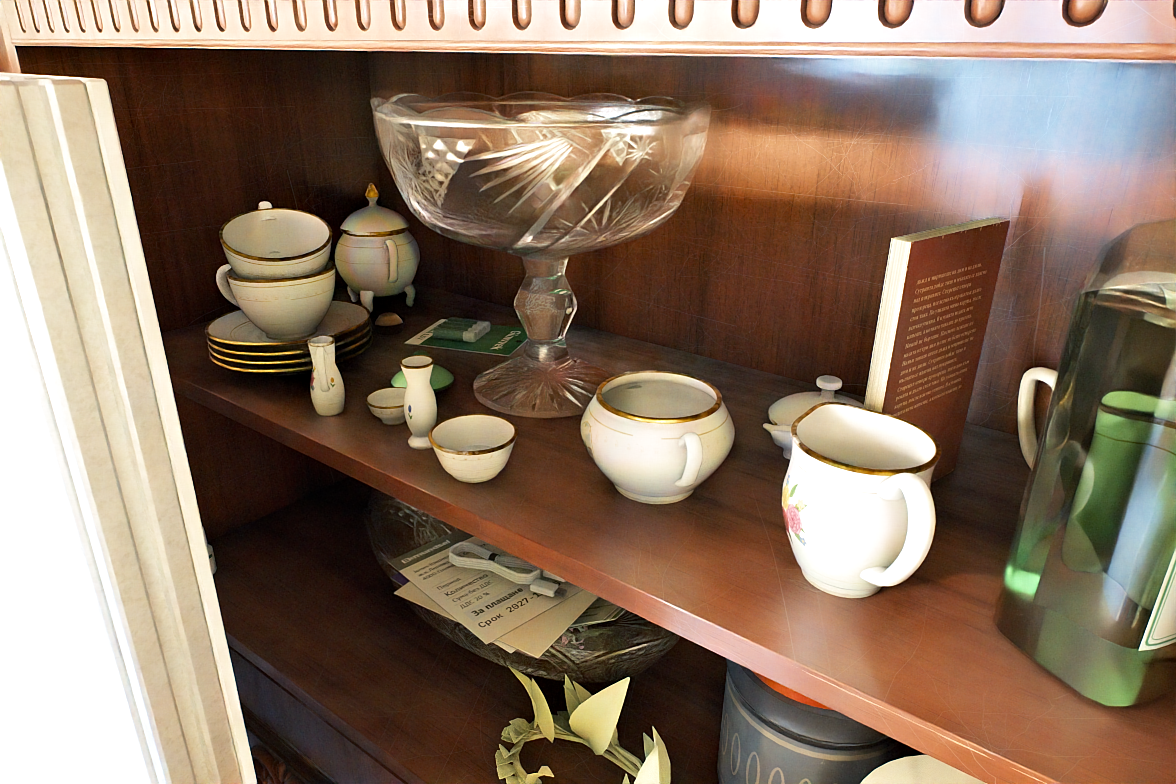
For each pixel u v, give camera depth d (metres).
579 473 0.539
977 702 0.352
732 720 0.561
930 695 0.356
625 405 0.552
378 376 0.695
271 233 0.710
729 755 0.573
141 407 0.282
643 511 0.495
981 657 0.379
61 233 0.254
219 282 0.707
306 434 0.588
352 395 0.656
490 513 0.491
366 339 0.704
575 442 0.582
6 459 0.435
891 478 0.369
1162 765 0.322
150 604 0.305
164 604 0.316
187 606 0.317
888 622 0.401
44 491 0.410
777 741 0.523
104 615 0.310
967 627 0.398
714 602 0.414
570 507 0.499
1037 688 0.360
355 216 0.829
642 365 0.729
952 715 0.345
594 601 0.676
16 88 0.230
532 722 0.639
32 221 0.241
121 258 0.264
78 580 0.424
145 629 0.305
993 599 0.419
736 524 0.483
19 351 0.270
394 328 0.794
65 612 0.461
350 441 0.579
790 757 0.521
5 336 0.369
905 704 0.350
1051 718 0.344
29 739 0.665
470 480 0.524
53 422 0.277
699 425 0.473
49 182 0.248
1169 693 0.359
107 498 0.280
